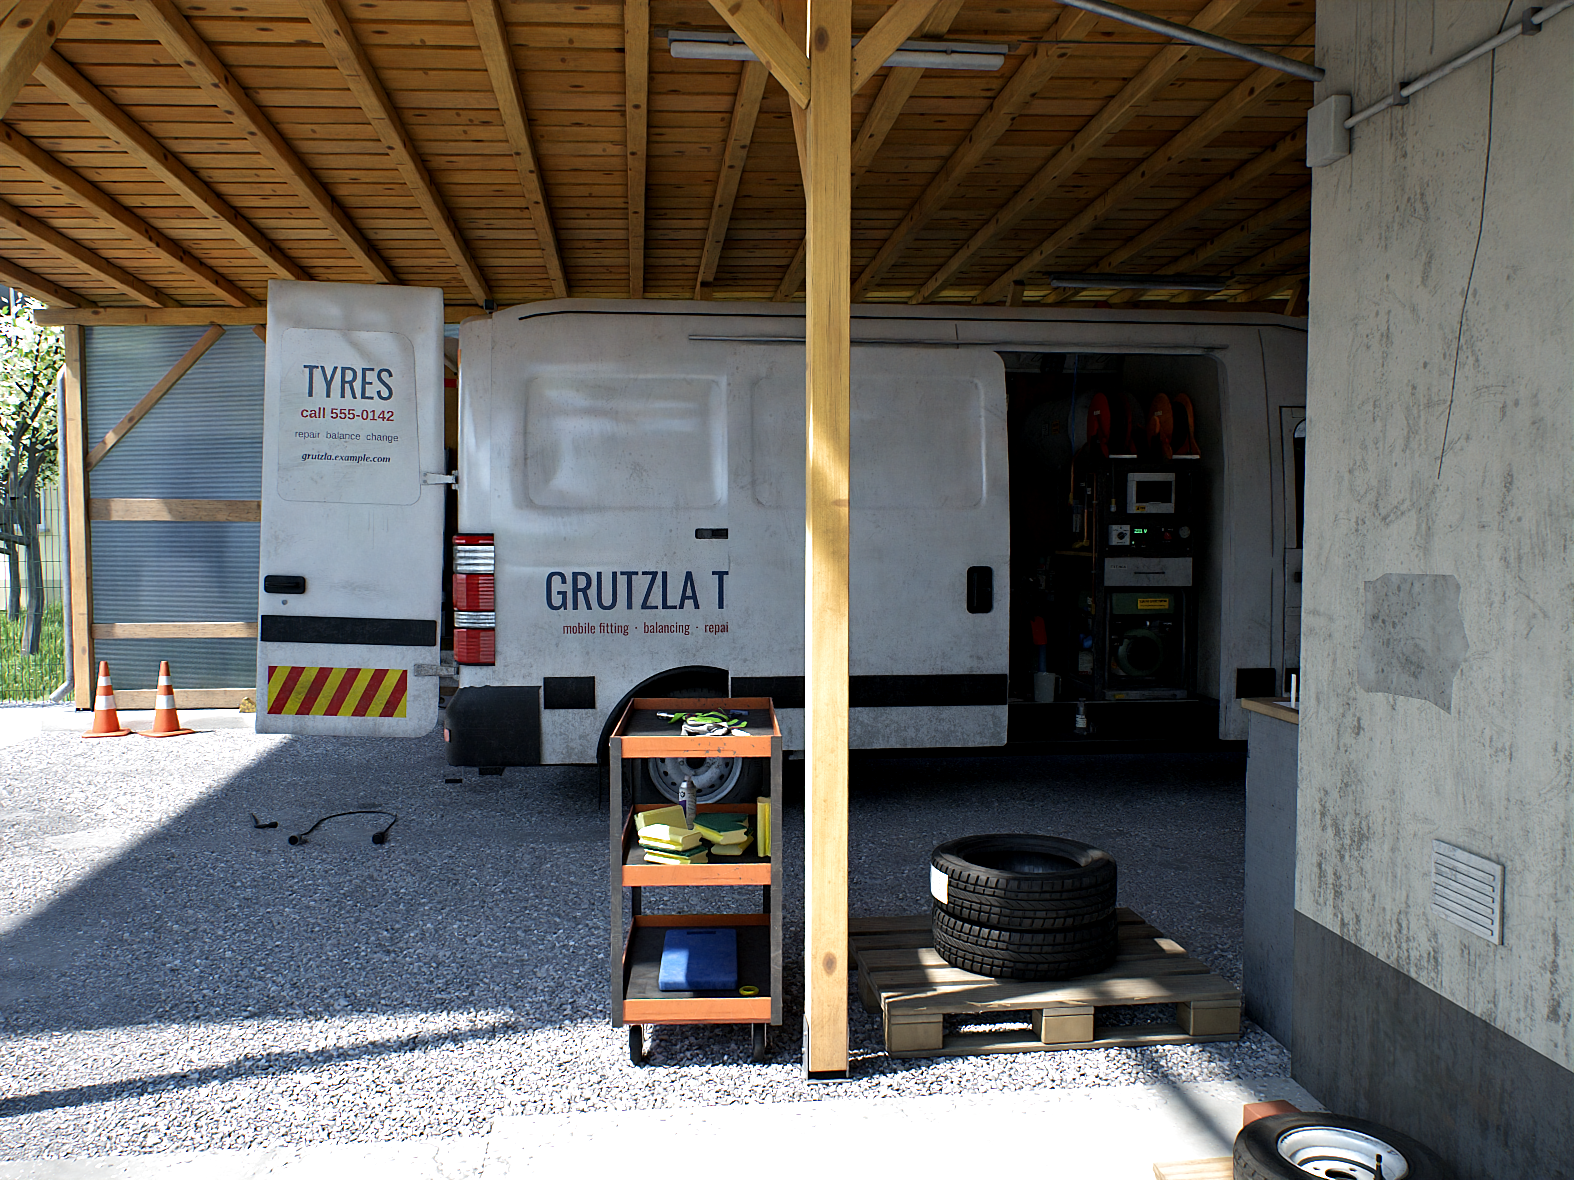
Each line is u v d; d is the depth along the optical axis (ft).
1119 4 15.672
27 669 42.248
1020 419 26.011
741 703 13.562
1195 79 18.329
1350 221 10.172
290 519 19.272
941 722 19.793
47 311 29.619
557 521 19.284
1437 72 8.950
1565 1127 7.872
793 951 14.456
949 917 12.588
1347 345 10.223
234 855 18.606
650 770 19.776
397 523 19.380
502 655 19.251
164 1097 10.801
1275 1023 11.977
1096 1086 11.011
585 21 15.729
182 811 21.385
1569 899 7.825
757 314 20.053
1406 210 9.435
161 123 18.839
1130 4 15.681
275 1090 10.902
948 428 19.794
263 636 19.239
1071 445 22.939
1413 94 9.344
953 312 20.546
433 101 18.250
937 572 19.649
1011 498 26.319
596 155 20.937
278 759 26.023
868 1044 11.873
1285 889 11.777
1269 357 20.815
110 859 18.383
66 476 29.934
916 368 19.813
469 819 20.852
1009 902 12.064
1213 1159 9.114
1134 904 16.233
